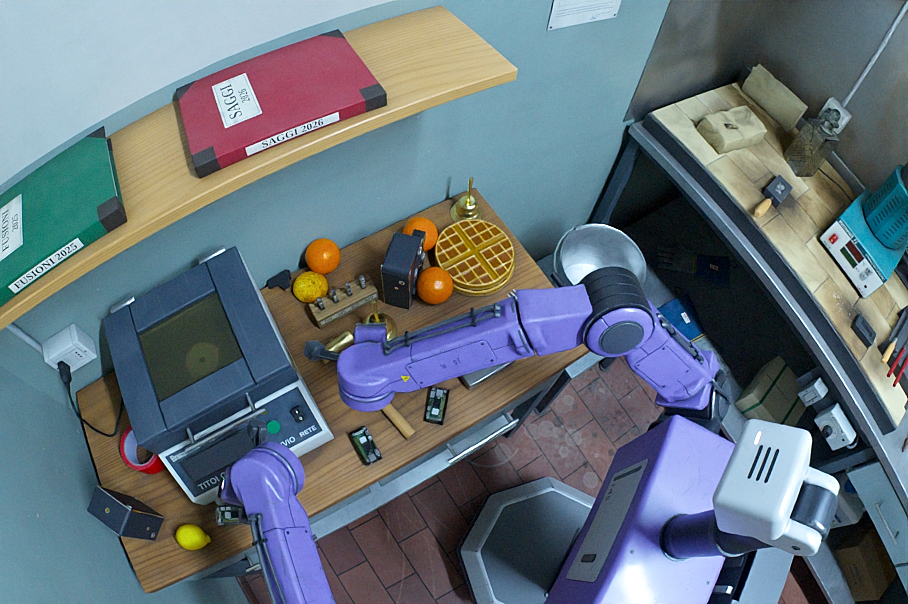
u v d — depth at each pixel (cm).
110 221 49.2
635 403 194.2
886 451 98.0
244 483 54.9
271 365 76.4
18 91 42.3
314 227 105.3
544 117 119.2
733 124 128.2
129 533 70.5
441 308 109.4
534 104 112.6
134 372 73.4
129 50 50.3
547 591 136.9
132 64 52.2
